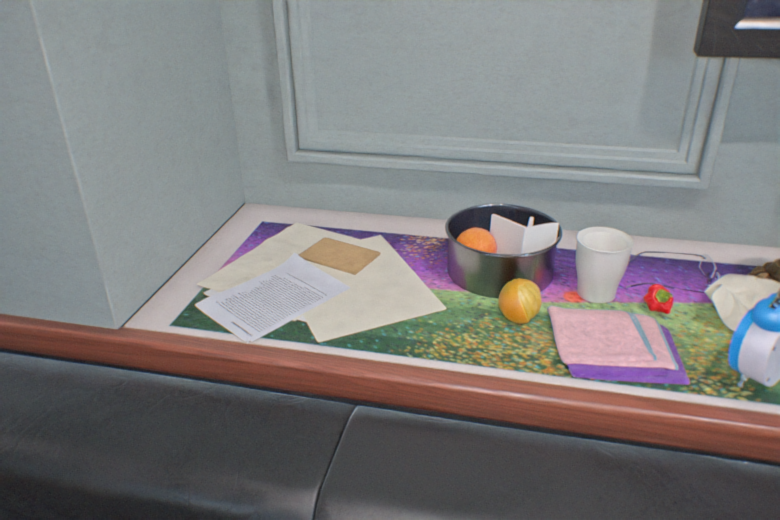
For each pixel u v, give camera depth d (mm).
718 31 984
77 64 873
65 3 841
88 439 883
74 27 861
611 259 1002
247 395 959
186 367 987
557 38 1123
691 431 829
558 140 1206
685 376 886
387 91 1237
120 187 990
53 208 931
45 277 1000
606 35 1103
